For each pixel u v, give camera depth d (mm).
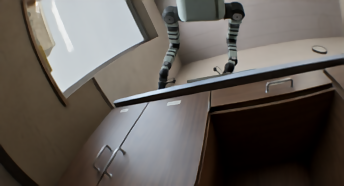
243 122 447
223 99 479
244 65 1710
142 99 779
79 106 802
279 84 390
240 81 527
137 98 781
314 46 1146
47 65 591
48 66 599
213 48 2434
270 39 1900
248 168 630
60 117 650
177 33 880
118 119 701
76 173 422
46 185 401
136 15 1902
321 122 303
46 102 570
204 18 588
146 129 522
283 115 369
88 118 855
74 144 701
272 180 480
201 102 524
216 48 2415
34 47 474
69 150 653
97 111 941
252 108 400
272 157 519
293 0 1217
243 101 422
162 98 724
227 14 616
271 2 1482
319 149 305
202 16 585
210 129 446
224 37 2232
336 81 206
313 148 368
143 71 1580
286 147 450
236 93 472
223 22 2070
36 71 511
